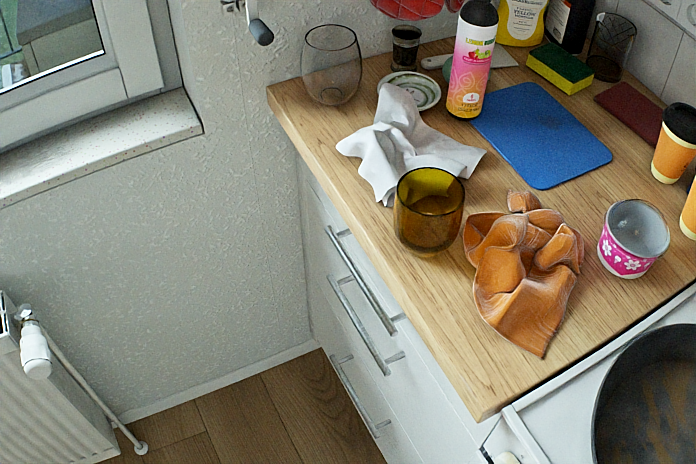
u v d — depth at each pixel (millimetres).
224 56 834
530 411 574
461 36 744
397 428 1064
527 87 907
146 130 896
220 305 1275
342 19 883
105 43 846
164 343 1280
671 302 650
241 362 1498
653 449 519
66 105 863
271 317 1406
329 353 1396
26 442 1062
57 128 905
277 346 1523
